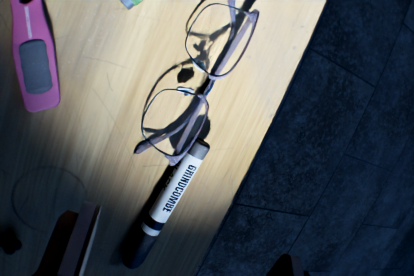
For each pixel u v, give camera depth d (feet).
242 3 0.901
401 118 5.086
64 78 0.820
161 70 0.900
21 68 0.747
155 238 1.035
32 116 0.825
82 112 0.869
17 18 0.699
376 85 4.604
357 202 5.457
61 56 0.796
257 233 4.867
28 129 0.833
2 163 0.839
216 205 1.136
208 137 1.027
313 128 4.472
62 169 0.908
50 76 0.779
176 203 1.016
